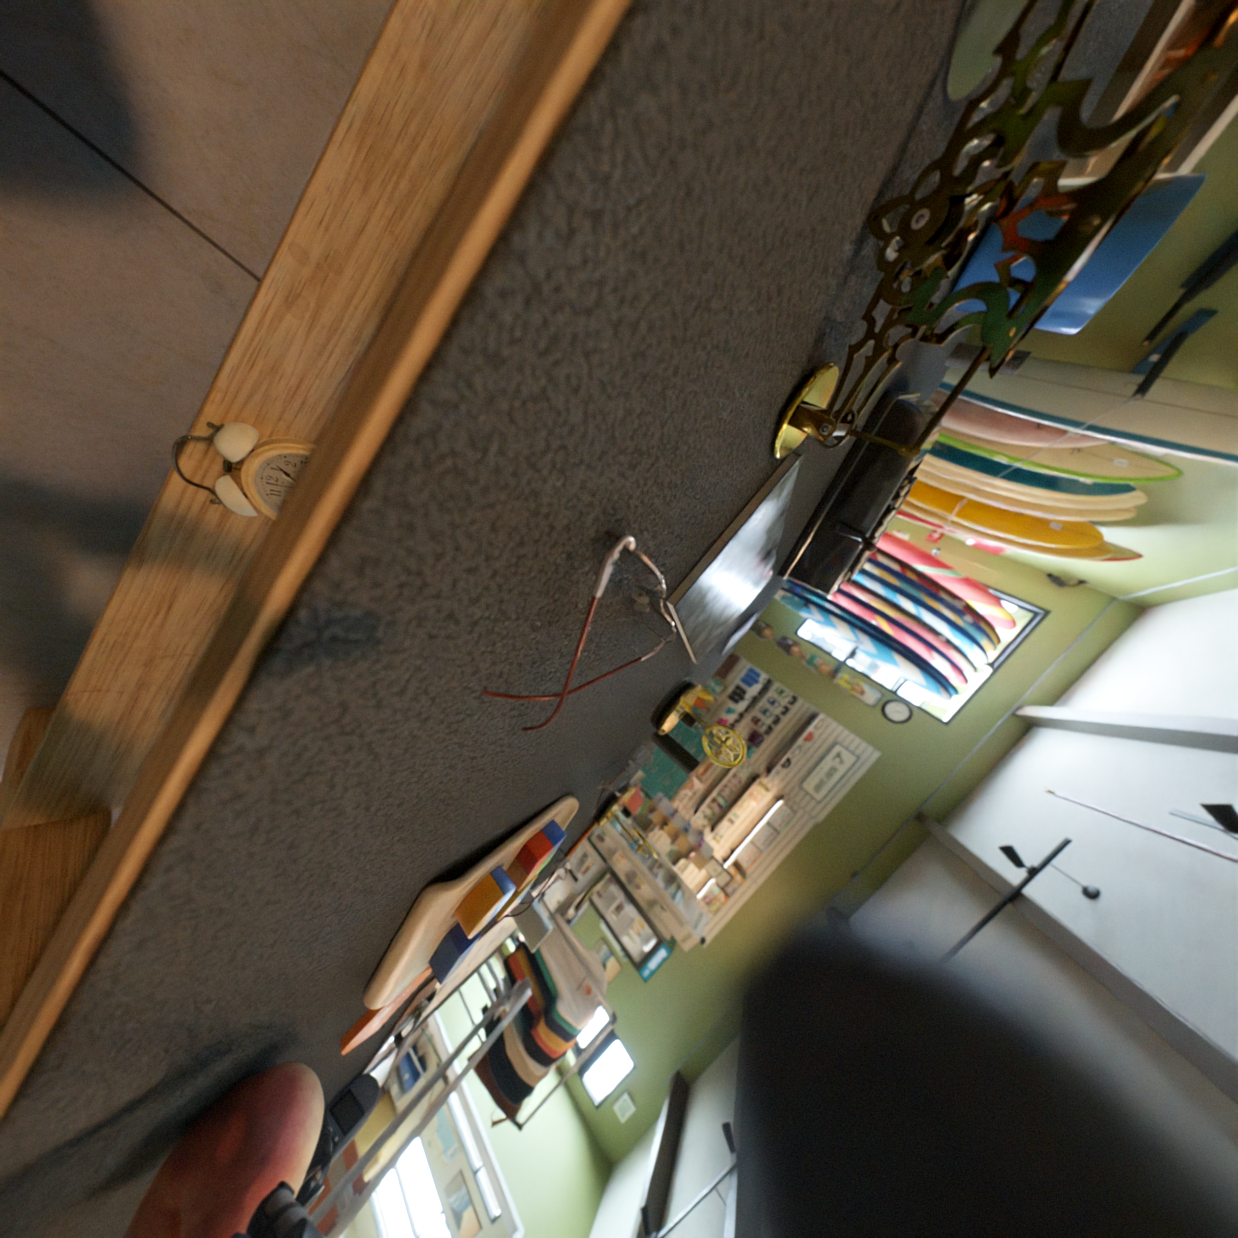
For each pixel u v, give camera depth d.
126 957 0.111
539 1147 4.281
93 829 0.505
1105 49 0.258
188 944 0.127
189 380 0.503
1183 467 2.265
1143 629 3.204
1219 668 2.406
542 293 0.086
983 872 2.593
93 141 0.373
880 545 4.068
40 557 0.499
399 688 0.128
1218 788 1.968
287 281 0.366
